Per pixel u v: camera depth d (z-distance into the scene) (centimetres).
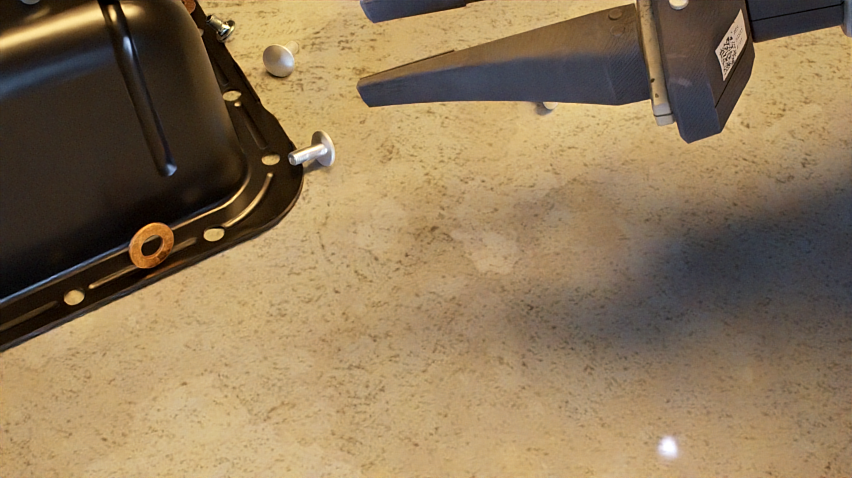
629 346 48.6
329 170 55.1
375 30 60.0
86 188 50.1
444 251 52.0
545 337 49.2
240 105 57.7
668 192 52.7
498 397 47.8
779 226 51.2
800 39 57.2
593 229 52.0
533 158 54.5
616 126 55.1
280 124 56.6
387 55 58.9
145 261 51.8
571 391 47.7
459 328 49.8
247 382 49.2
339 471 46.6
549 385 47.9
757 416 46.3
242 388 49.1
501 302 50.3
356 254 52.3
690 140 38.9
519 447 46.5
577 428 46.8
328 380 49.0
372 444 47.2
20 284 52.1
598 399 47.4
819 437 45.6
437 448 46.8
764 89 55.6
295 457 47.1
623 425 46.6
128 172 50.5
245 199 54.3
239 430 48.0
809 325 48.3
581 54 39.0
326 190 54.5
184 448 47.8
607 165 53.9
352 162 55.3
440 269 51.5
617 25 38.8
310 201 54.2
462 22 59.7
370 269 51.8
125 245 53.3
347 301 51.0
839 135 53.7
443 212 53.2
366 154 55.5
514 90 41.2
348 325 50.3
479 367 48.7
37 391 49.9
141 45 46.6
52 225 50.6
